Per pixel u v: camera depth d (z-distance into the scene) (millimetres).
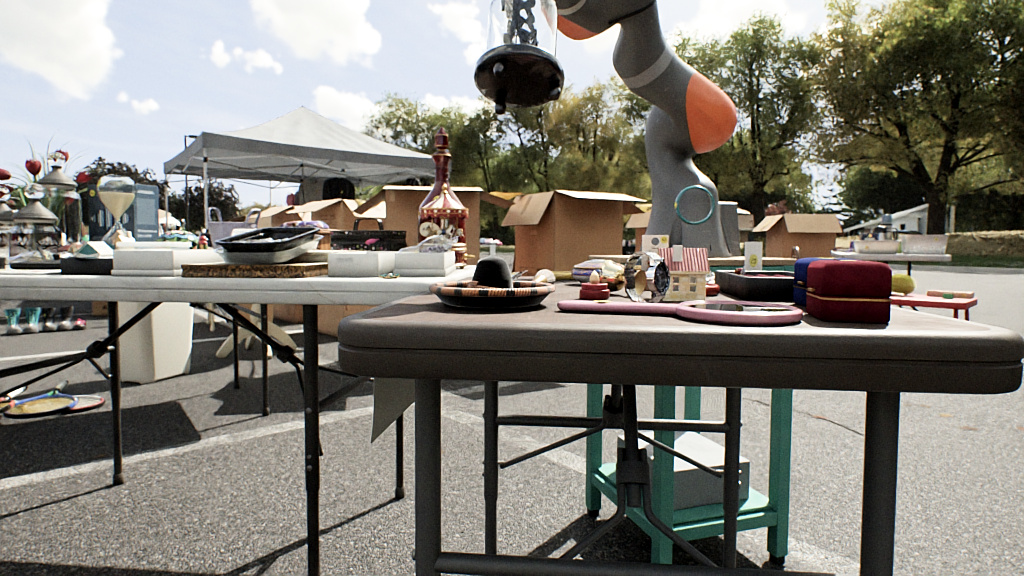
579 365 492
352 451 2242
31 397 2990
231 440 2359
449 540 1575
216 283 1130
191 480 1961
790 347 474
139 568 1432
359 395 3064
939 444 2358
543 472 2047
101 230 1818
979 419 2701
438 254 1205
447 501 1813
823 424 2613
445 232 1546
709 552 1521
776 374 477
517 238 4366
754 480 1987
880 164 27966
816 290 556
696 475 1449
